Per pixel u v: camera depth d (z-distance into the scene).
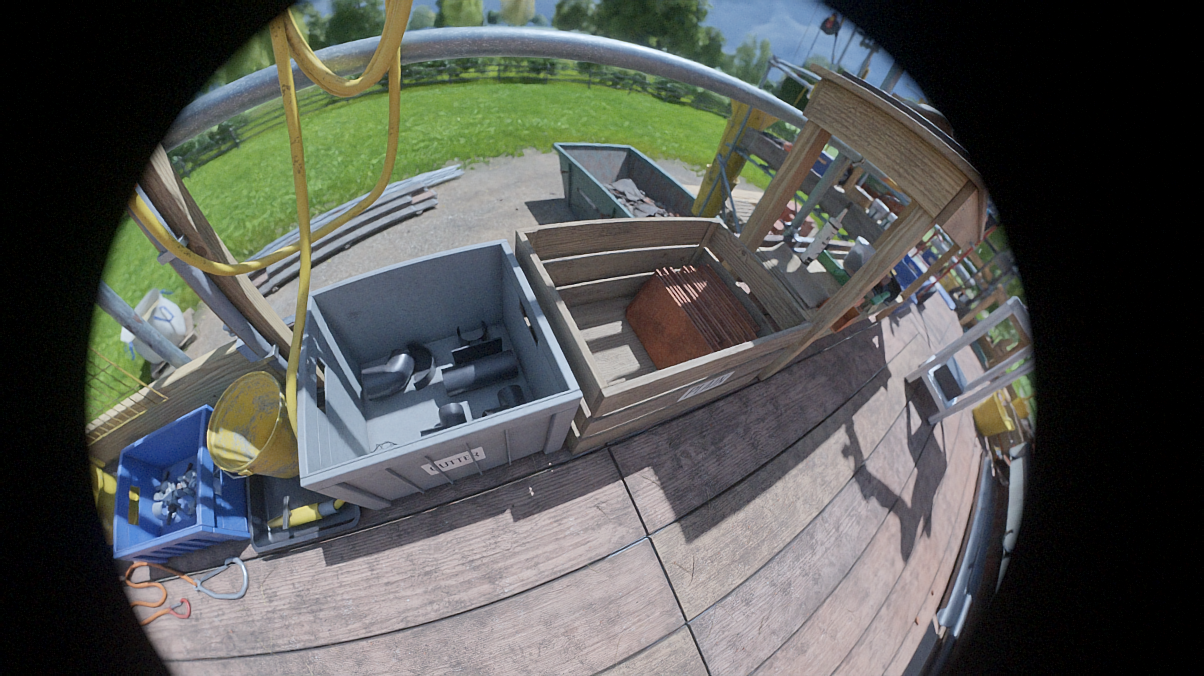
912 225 0.327
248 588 0.433
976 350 1.855
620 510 0.656
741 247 0.710
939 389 0.897
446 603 0.522
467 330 0.787
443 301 0.663
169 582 0.358
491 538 0.596
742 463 0.743
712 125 12.979
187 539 0.336
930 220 0.288
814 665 0.496
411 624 0.490
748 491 0.709
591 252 0.776
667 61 0.343
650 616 0.555
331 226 0.374
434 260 0.555
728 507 0.684
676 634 0.538
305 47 0.144
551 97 10.570
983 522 0.698
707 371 0.538
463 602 0.529
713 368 0.538
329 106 9.646
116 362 2.506
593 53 0.315
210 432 0.409
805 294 0.785
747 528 0.663
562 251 0.675
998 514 0.751
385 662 0.441
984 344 1.873
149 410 0.428
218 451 0.410
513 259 0.568
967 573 0.574
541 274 0.528
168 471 0.462
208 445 0.392
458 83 11.585
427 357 0.742
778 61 1.608
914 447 0.883
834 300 0.566
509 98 9.880
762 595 0.587
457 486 0.634
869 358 1.077
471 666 0.470
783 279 0.798
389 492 0.535
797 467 0.759
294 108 0.189
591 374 0.453
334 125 7.818
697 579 0.599
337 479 0.362
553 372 0.510
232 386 0.459
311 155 6.335
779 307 0.667
